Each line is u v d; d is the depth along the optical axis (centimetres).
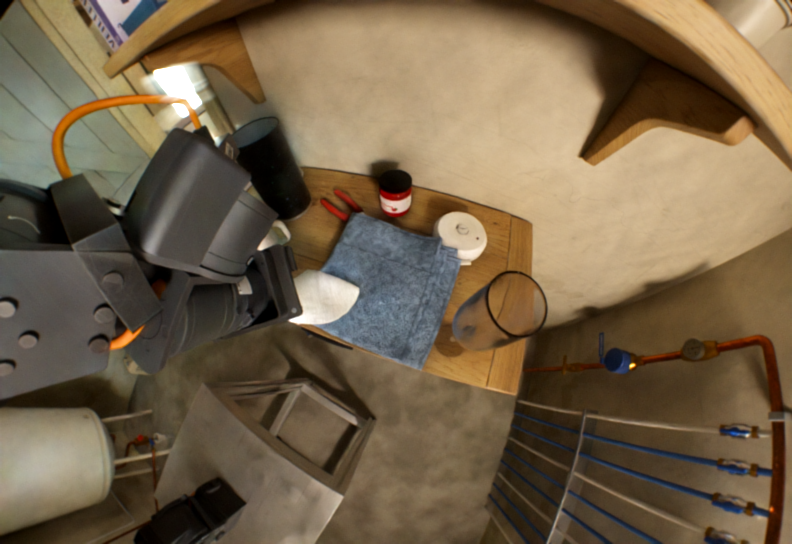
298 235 41.8
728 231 17.8
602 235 38.8
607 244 40.1
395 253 38.4
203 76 26.7
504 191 41.1
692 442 19.0
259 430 37.2
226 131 41.1
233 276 9.8
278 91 31.7
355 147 42.6
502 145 32.1
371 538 69.3
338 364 107.6
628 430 38.0
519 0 11.9
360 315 33.9
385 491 81.5
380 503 78.5
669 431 25.9
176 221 5.8
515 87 22.4
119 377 77.2
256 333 112.1
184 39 12.8
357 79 28.0
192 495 20.0
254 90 29.7
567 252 48.8
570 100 20.4
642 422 31.8
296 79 29.0
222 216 7.7
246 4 10.6
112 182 47.2
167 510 13.9
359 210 42.5
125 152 47.7
